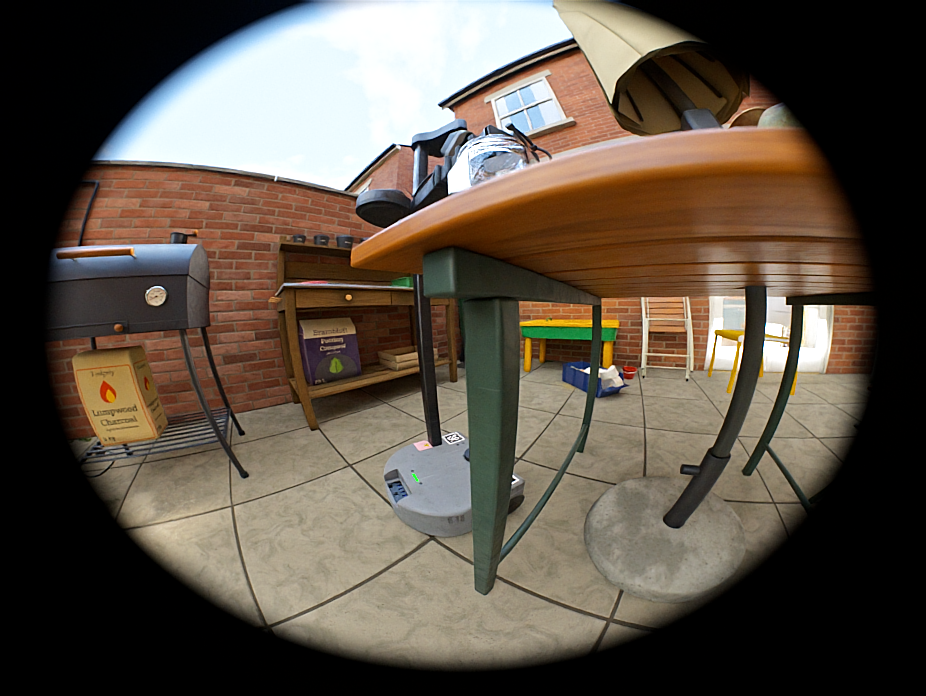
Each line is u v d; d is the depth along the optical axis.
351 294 1.063
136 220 0.390
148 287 0.289
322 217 1.306
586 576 0.187
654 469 0.483
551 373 1.796
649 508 0.297
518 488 0.430
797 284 0.106
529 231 0.084
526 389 1.463
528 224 0.076
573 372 1.432
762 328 0.172
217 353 0.859
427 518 0.341
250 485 0.419
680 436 0.611
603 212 0.059
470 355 0.144
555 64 1.325
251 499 0.362
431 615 0.127
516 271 0.151
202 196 0.662
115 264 0.191
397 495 0.431
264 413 0.976
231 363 0.921
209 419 0.418
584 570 0.204
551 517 0.397
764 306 0.168
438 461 0.543
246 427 0.784
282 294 0.890
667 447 0.574
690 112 0.140
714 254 0.082
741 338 0.773
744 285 0.182
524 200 0.058
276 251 1.106
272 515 0.329
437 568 0.256
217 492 0.329
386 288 1.200
